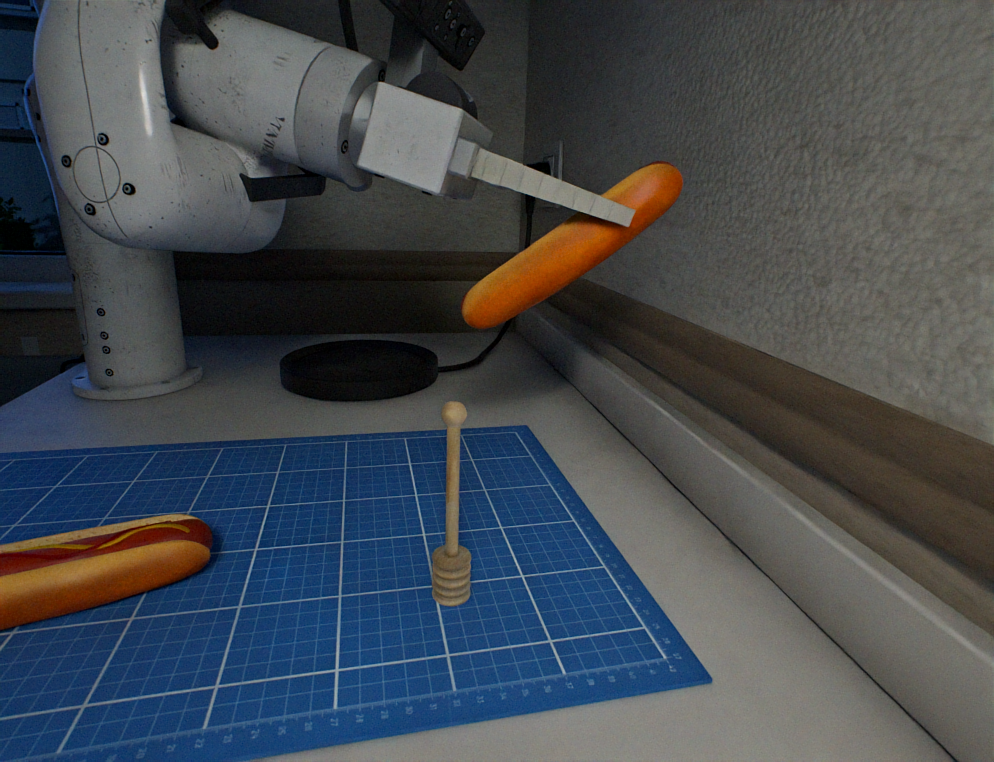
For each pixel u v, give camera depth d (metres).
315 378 0.603
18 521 0.352
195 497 0.386
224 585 0.301
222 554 0.326
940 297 0.238
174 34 0.320
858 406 0.272
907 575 0.256
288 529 0.353
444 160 0.301
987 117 0.219
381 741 0.220
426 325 0.979
